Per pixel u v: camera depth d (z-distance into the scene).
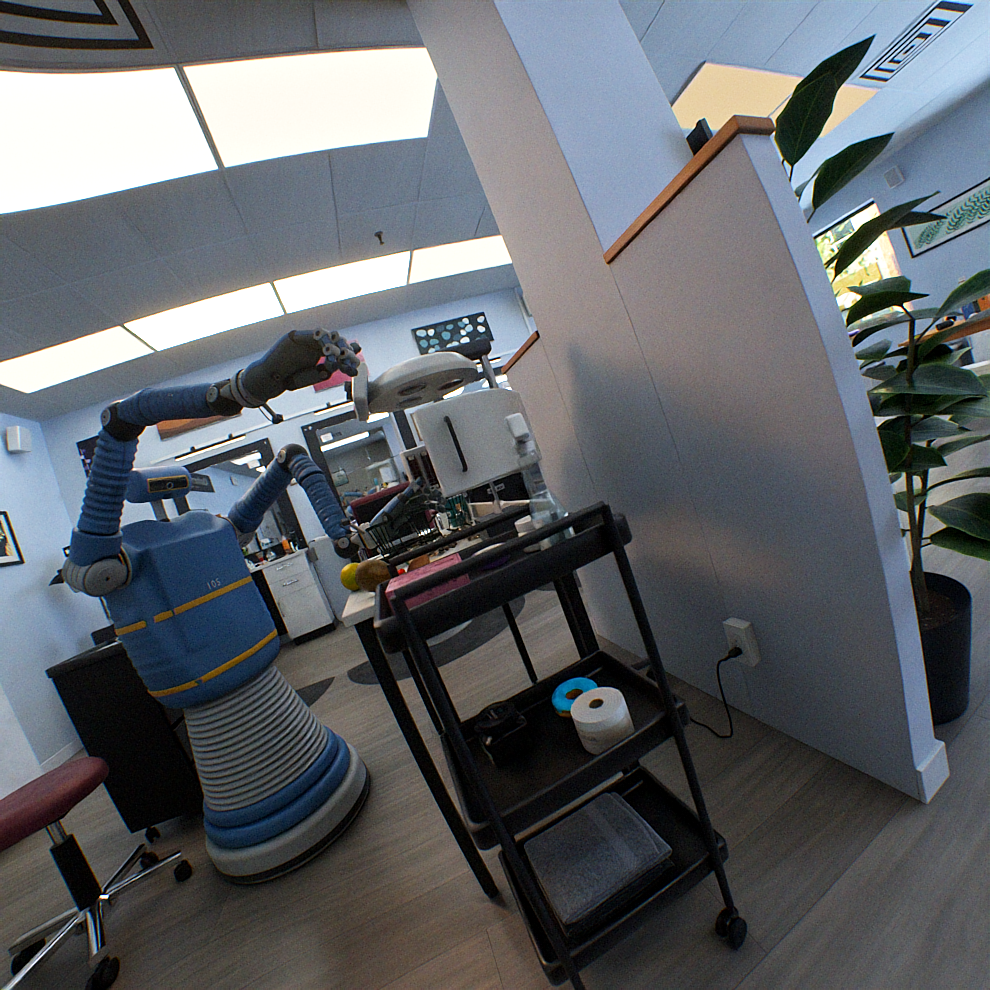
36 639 2.625
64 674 1.294
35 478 3.170
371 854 1.073
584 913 0.570
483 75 1.197
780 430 0.766
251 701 1.215
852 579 0.713
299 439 4.203
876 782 0.752
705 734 1.126
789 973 0.525
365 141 2.123
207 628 1.185
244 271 2.816
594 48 1.099
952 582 0.865
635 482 1.290
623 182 1.082
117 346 2.931
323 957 0.778
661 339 0.976
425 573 0.656
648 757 1.127
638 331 1.039
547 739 0.689
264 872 1.033
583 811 0.764
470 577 0.715
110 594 1.080
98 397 3.526
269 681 1.323
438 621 0.500
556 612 2.489
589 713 0.624
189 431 3.872
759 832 0.769
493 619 2.729
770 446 0.800
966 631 0.761
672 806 0.766
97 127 1.433
